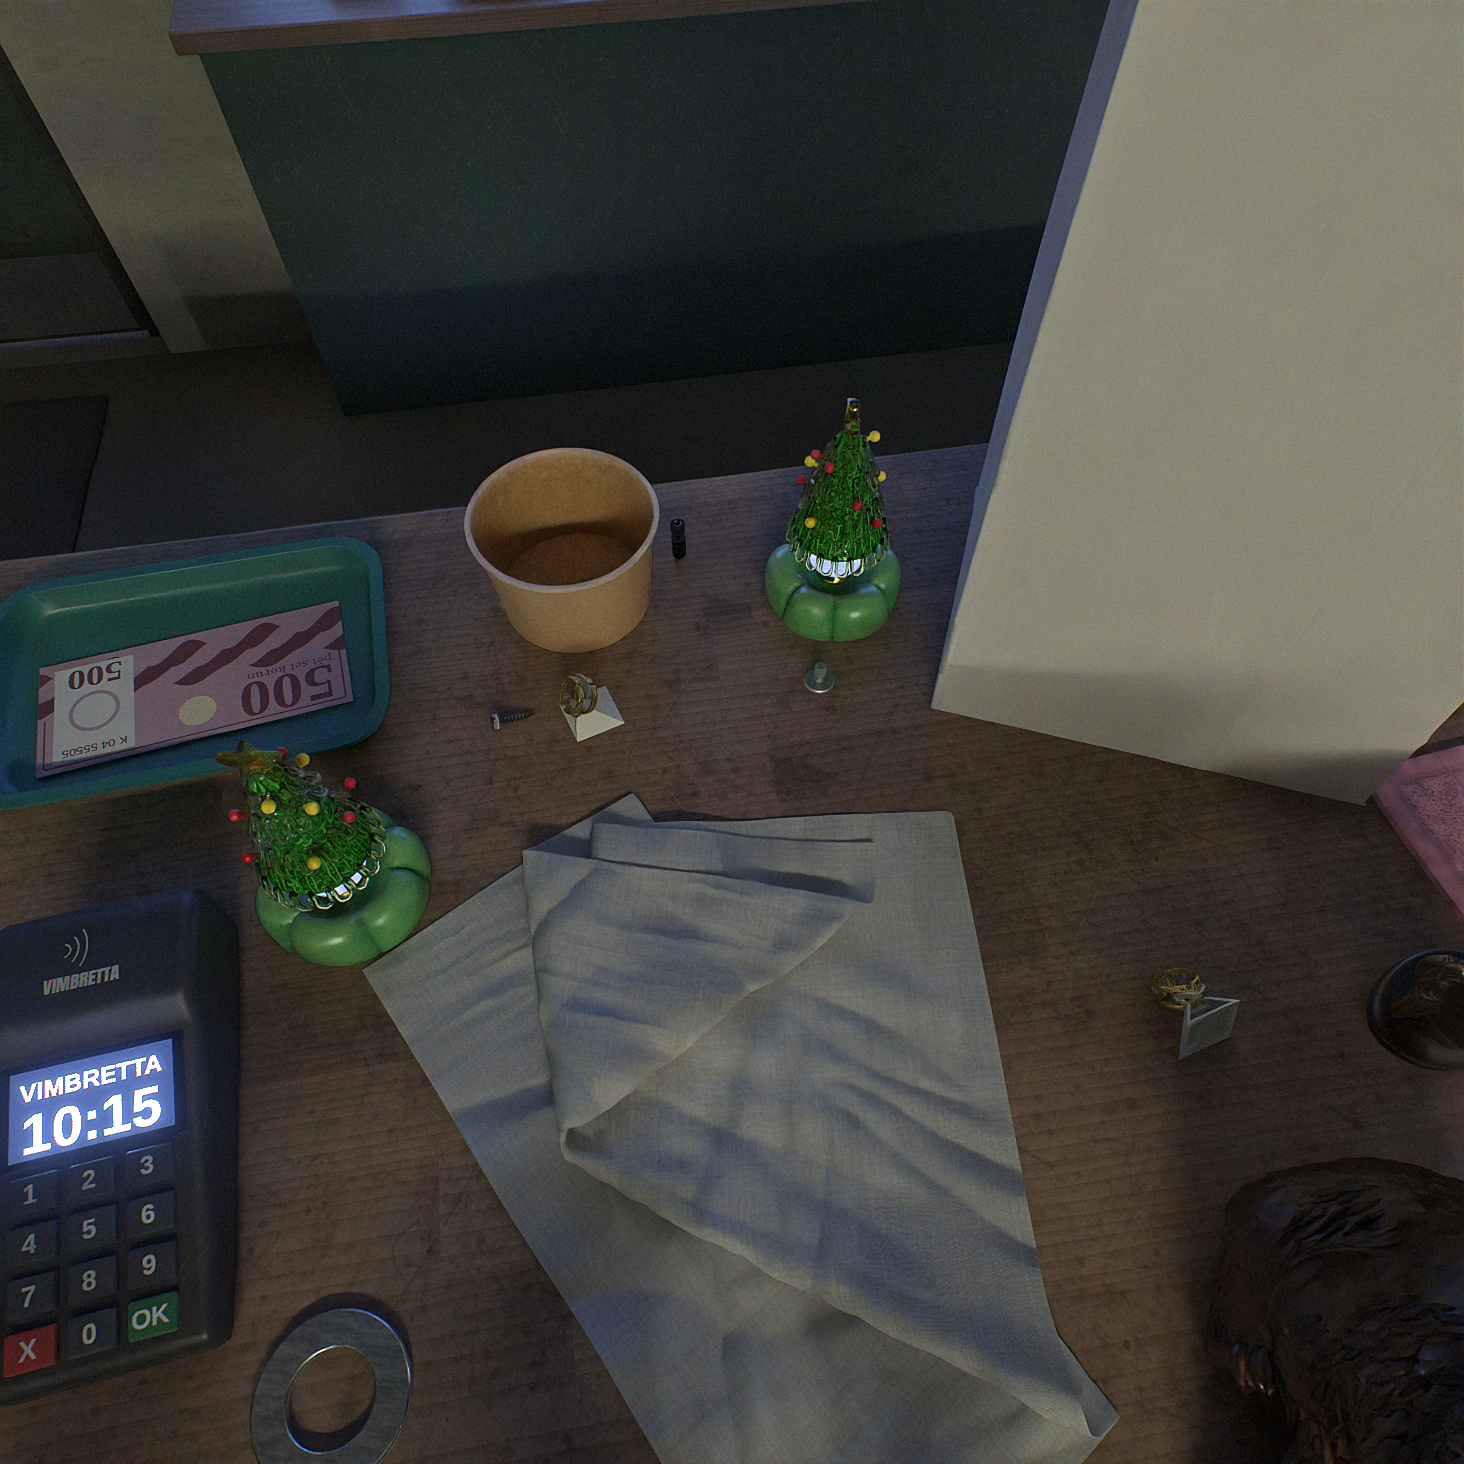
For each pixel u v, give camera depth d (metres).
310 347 2.108
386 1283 0.403
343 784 0.519
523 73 1.552
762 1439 0.375
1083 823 0.506
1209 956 0.471
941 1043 0.449
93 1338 0.370
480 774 0.521
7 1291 0.375
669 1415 0.379
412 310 1.838
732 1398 0.382
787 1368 0.387
